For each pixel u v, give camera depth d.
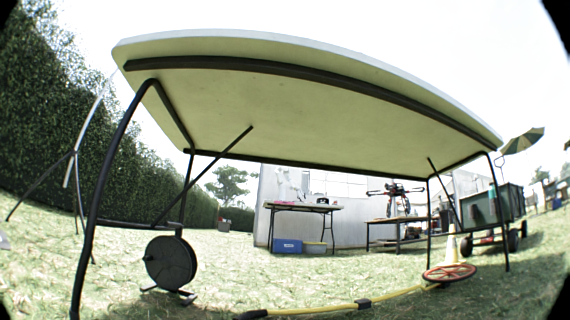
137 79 0.437
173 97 0.536
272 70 0.398
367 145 0.759
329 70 0.414
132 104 0.357
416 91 0.414
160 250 0.532
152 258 0.513
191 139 0.819
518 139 1.830
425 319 0.314
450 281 0.443
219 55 0.387
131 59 0.358
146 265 0.504
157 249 0.532
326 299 0.666
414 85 0.396
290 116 0.620
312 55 0.377
